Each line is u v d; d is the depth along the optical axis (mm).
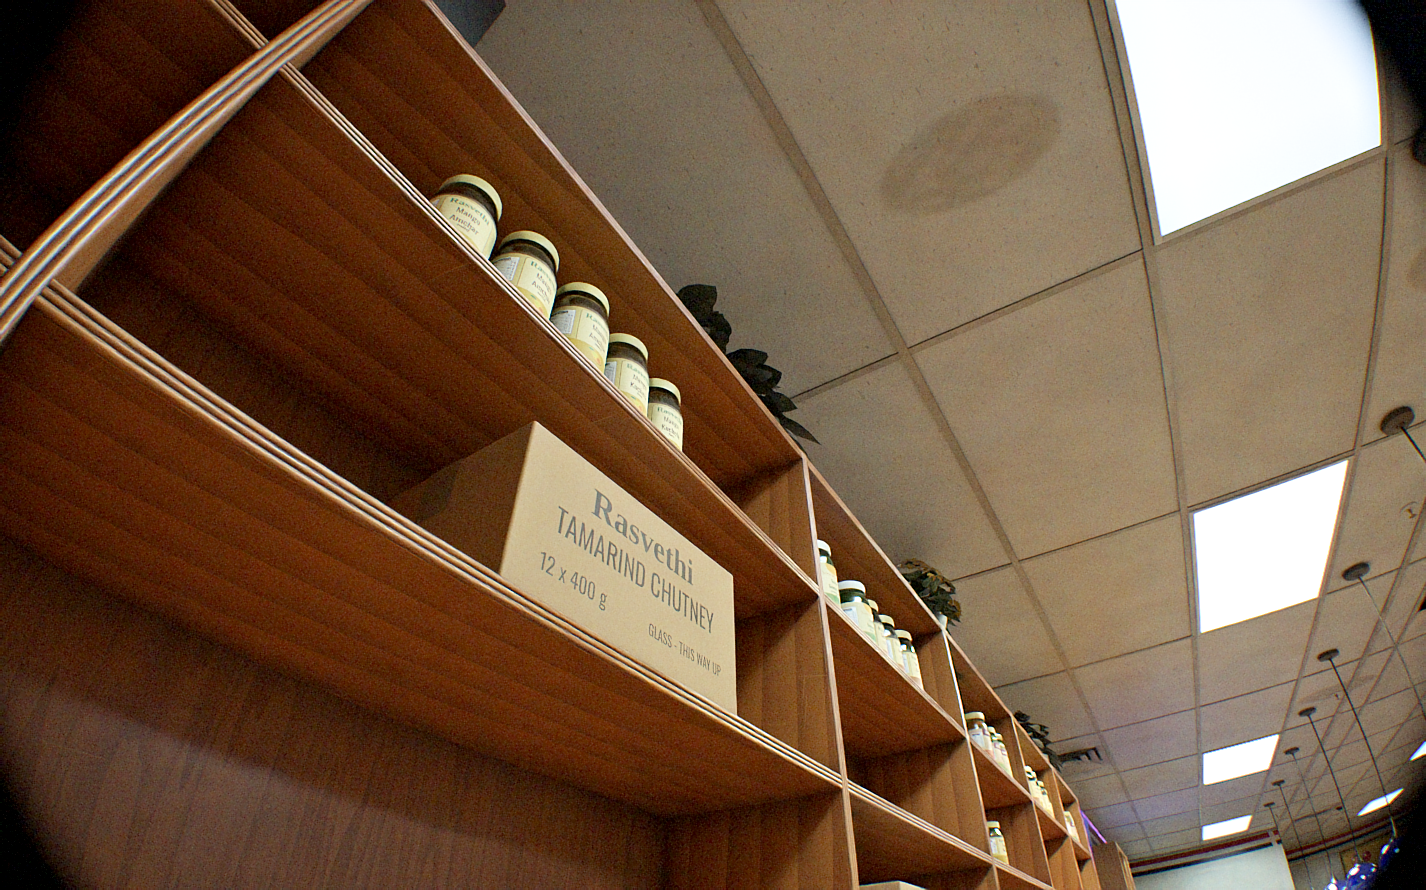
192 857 453
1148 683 3510
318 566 436
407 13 666
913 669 1456
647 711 630
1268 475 2148
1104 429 1974
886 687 1303
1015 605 2788
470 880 654
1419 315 1614
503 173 809
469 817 684
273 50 453
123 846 413
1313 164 1311
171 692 488
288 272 586
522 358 668
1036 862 1949
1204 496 2232
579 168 1370
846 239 1493
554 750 719
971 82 1237
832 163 1366
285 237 559
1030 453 2054
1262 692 3745
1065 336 1707
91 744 423
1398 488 2221
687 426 1149
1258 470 2127
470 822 683
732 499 1251
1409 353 1722
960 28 1163
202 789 480
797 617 1031
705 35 1179
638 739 690
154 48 430
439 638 514
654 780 806
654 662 620
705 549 930
